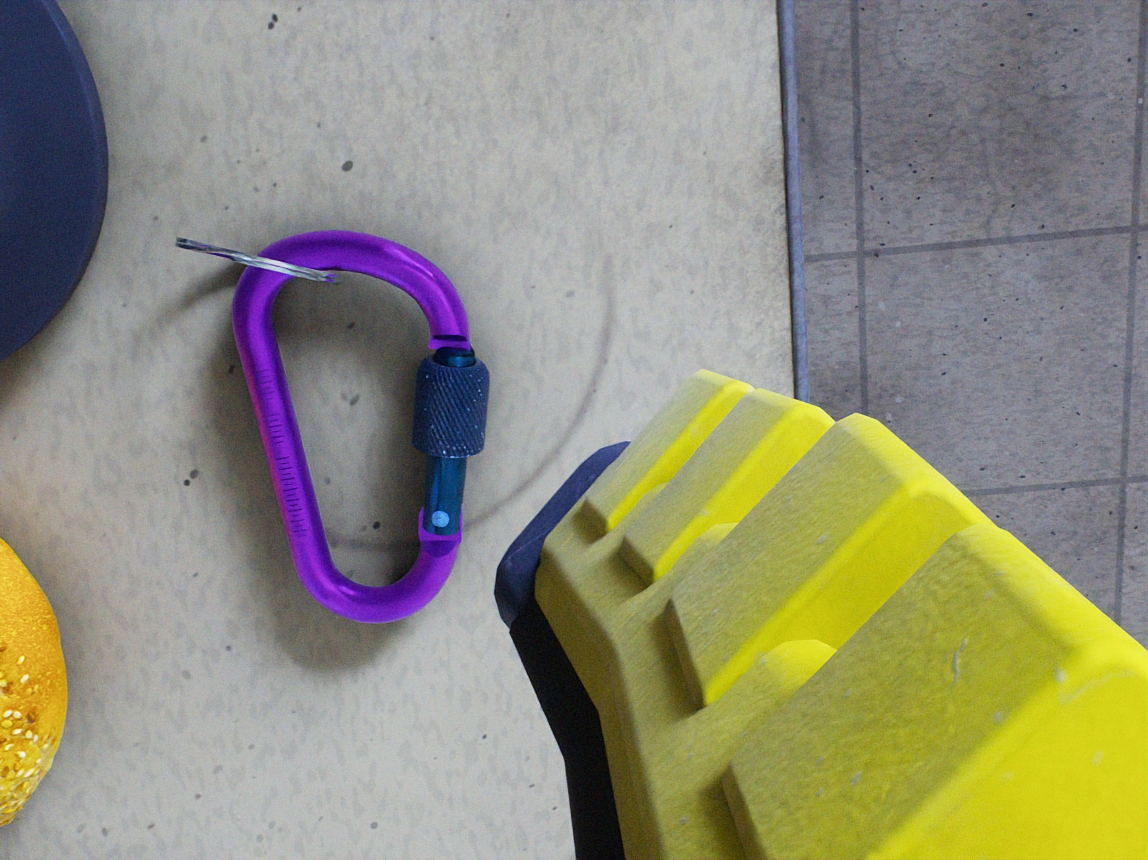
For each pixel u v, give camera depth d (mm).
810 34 1097
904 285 1168
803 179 1137
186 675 275
